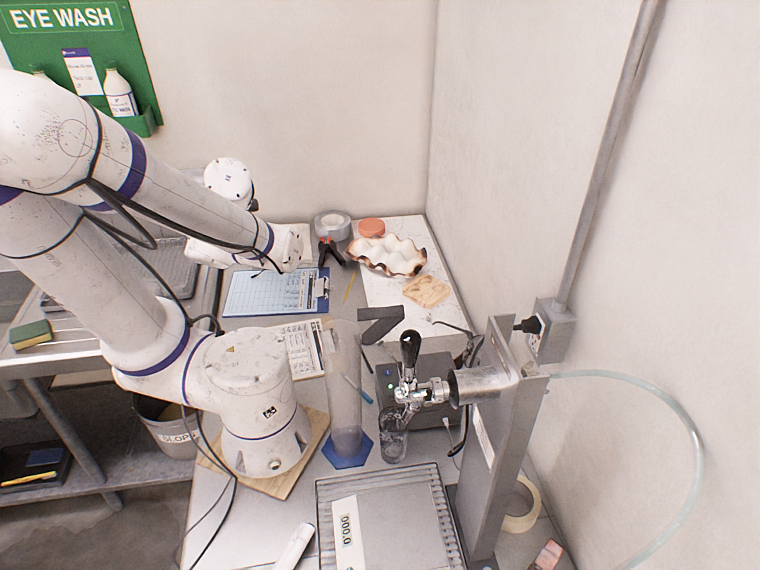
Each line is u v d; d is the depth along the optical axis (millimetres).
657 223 624
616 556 799
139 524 1895
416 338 604
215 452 1113
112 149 556
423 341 1401
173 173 694
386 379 1167
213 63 1484
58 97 500
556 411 963
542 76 883
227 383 906
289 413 1031
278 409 989
